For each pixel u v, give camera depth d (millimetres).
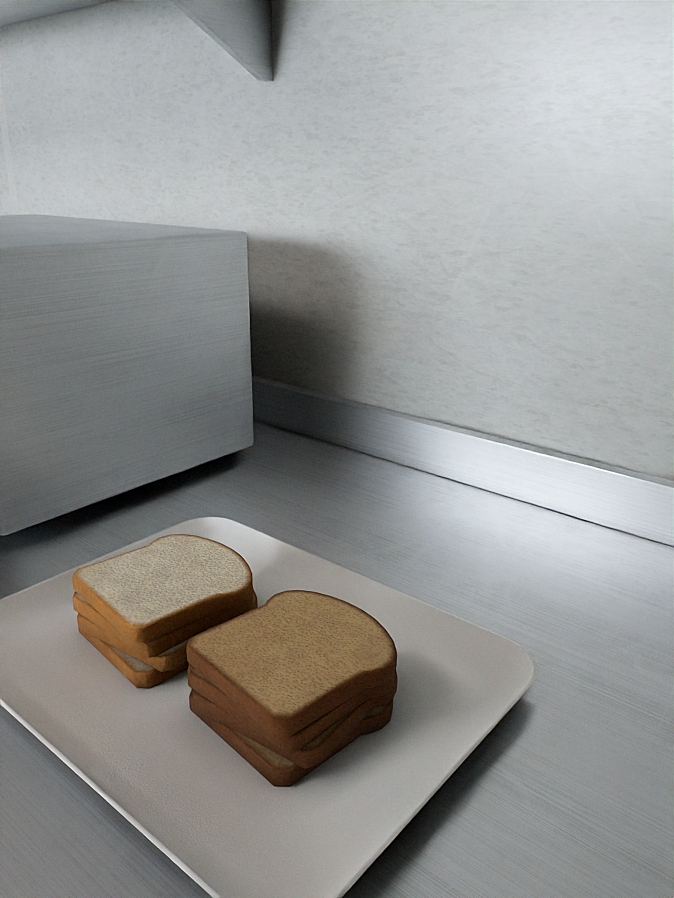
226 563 549
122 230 801
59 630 551
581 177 681
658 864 373
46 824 392
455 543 696
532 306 747
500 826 394
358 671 432
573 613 587
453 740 445
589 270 700
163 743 443
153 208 1093
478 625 570
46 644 534
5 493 662
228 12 811
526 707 483
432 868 370
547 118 687
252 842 378
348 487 818
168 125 1023
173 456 805
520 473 780
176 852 358
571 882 363
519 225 733
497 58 702
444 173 770
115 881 361
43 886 358
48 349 661
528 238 730
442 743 445
